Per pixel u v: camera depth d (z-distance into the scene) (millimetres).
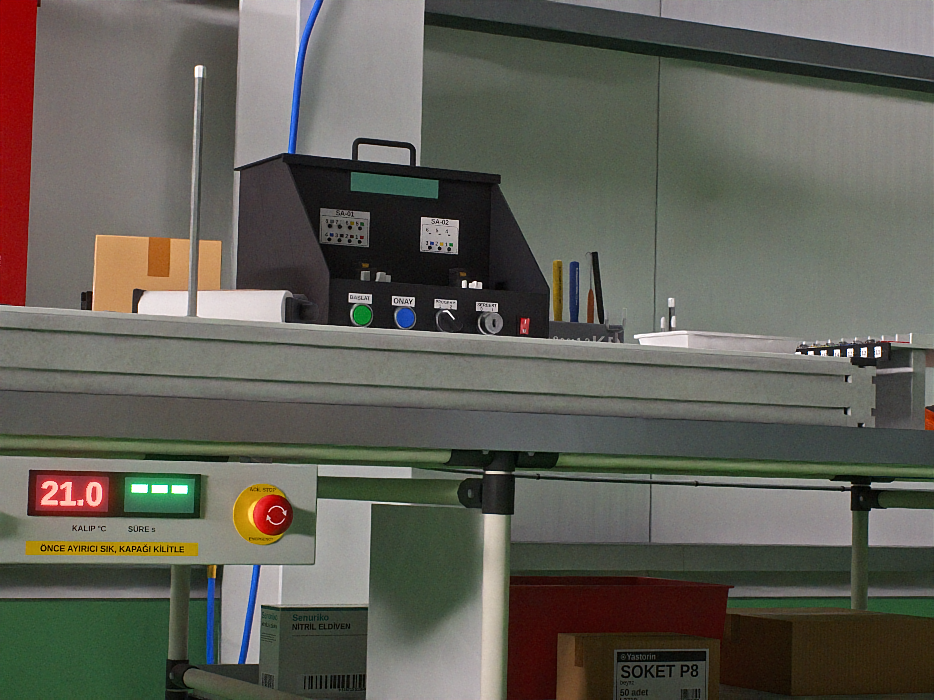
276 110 4912
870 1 5943
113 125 4913
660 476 5556
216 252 2390
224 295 2238
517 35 5410
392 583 2482
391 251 2634
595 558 5269
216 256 2390
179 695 3046
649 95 5592
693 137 5650
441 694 2356
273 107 4908
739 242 5703
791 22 5815
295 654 2917
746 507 5676
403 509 2466
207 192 5012
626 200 5545
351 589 4570
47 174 4836
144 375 2047
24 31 4365
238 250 2686
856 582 3618
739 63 5722
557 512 5409
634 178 5560
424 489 2354
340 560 4561
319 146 4581
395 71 4673
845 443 2411
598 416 2263
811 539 5769
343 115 4610
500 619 2209
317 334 2126
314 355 2124
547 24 5274
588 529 5449
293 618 2918
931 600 5798
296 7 4946
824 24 5866
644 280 5560
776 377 2388
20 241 4342
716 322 5658
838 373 2421
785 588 5723
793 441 2378
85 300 2584
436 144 5297
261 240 2618
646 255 5566
